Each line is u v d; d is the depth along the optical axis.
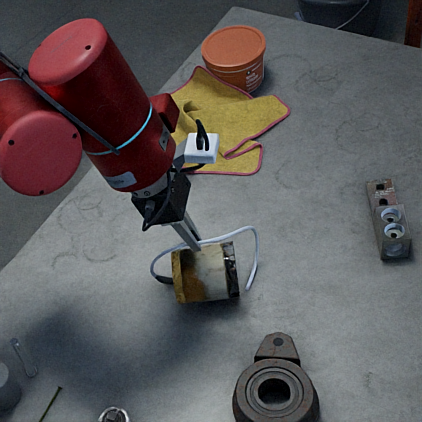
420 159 1.187
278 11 2.859
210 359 1.067
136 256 1.205
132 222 1.248
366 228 1.135
